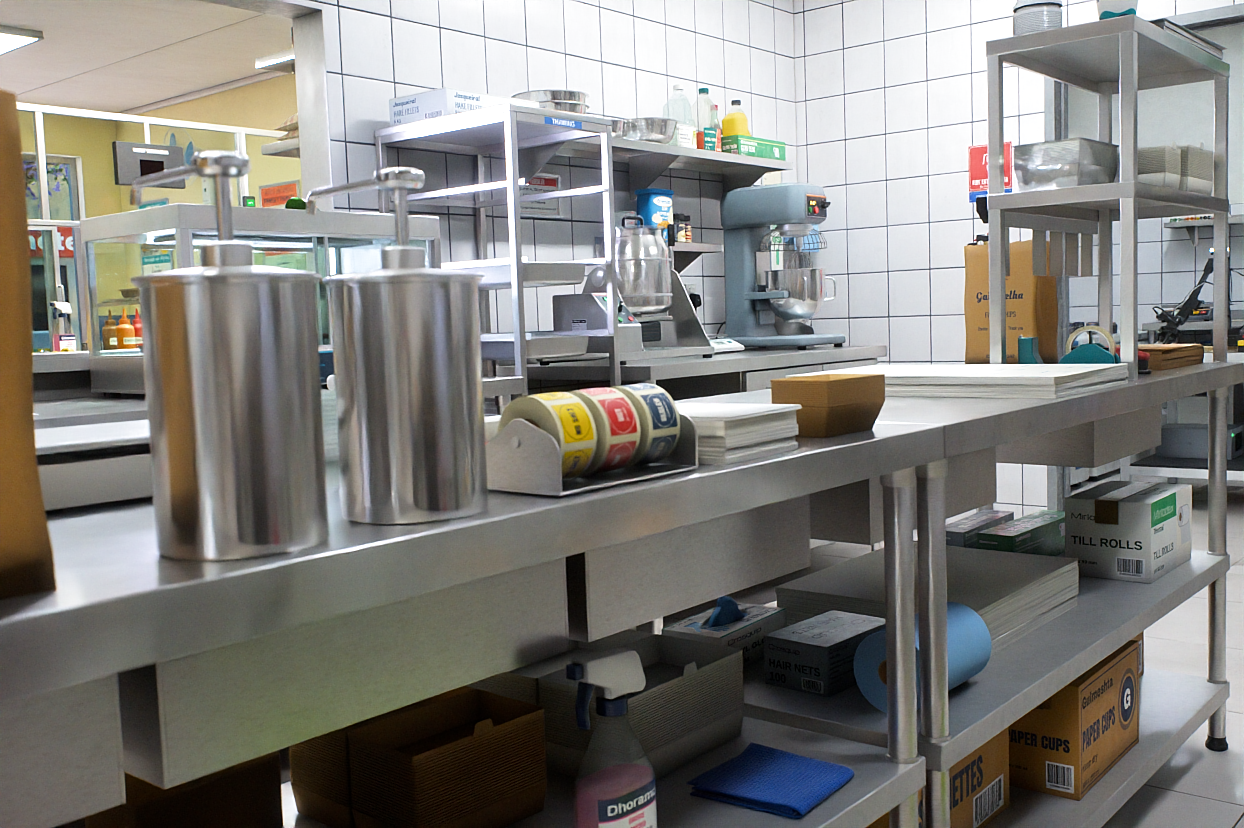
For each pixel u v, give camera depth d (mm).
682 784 1530
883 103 5334
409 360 925
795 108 5627
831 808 1440
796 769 1536
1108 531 2557
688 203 5005
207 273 792
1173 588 2466
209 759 936
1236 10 4404
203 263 842
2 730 816
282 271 817
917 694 1735
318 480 857
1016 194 2362
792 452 1316
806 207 4721
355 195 3708
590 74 4521
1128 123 2219
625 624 1321
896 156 5315
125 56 7592
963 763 1985
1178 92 7663
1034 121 4913
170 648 739
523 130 3728
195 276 792
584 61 4494
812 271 4760
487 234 4137
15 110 716
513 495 1068
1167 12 4557
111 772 876
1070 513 2607
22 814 828
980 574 2249
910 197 5289
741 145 4836
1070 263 2777
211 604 760
